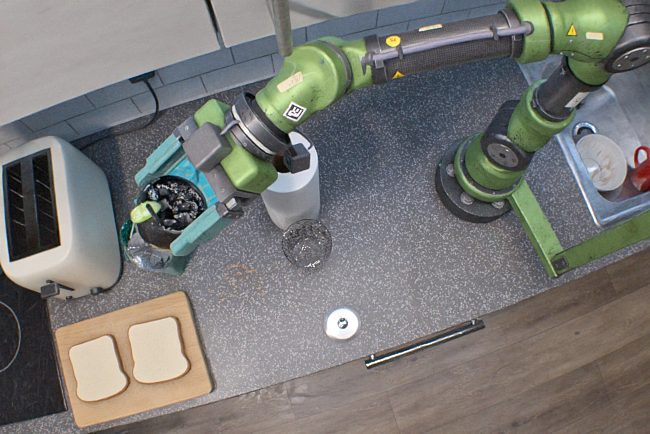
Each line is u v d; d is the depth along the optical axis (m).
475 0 0.940
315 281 0.873
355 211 0.911
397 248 0.891
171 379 0.787
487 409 1.649
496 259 0.886
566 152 0.947
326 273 0.878
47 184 0.776
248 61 0.924
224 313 0.855
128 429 1.617
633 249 0.891
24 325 0.835
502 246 0.893
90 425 0.773
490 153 0.727
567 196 0.923
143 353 0.798
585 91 0.499
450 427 1.631
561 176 0.935
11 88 0.330
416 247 0.892
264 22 0.370
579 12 0.382
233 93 0.984
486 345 1.717
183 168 0.904
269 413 1.646
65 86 0.355
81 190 0.766
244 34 0.376
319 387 1.675
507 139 0.674
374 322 0.852
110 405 0.782
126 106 0.923
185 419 1.634
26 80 0.329
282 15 0.306
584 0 0.385
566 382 1.672
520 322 1.740
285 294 0.866
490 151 0.723
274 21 0.316
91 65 0.344
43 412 0.788
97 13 0.297
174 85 0.916
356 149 0.948
